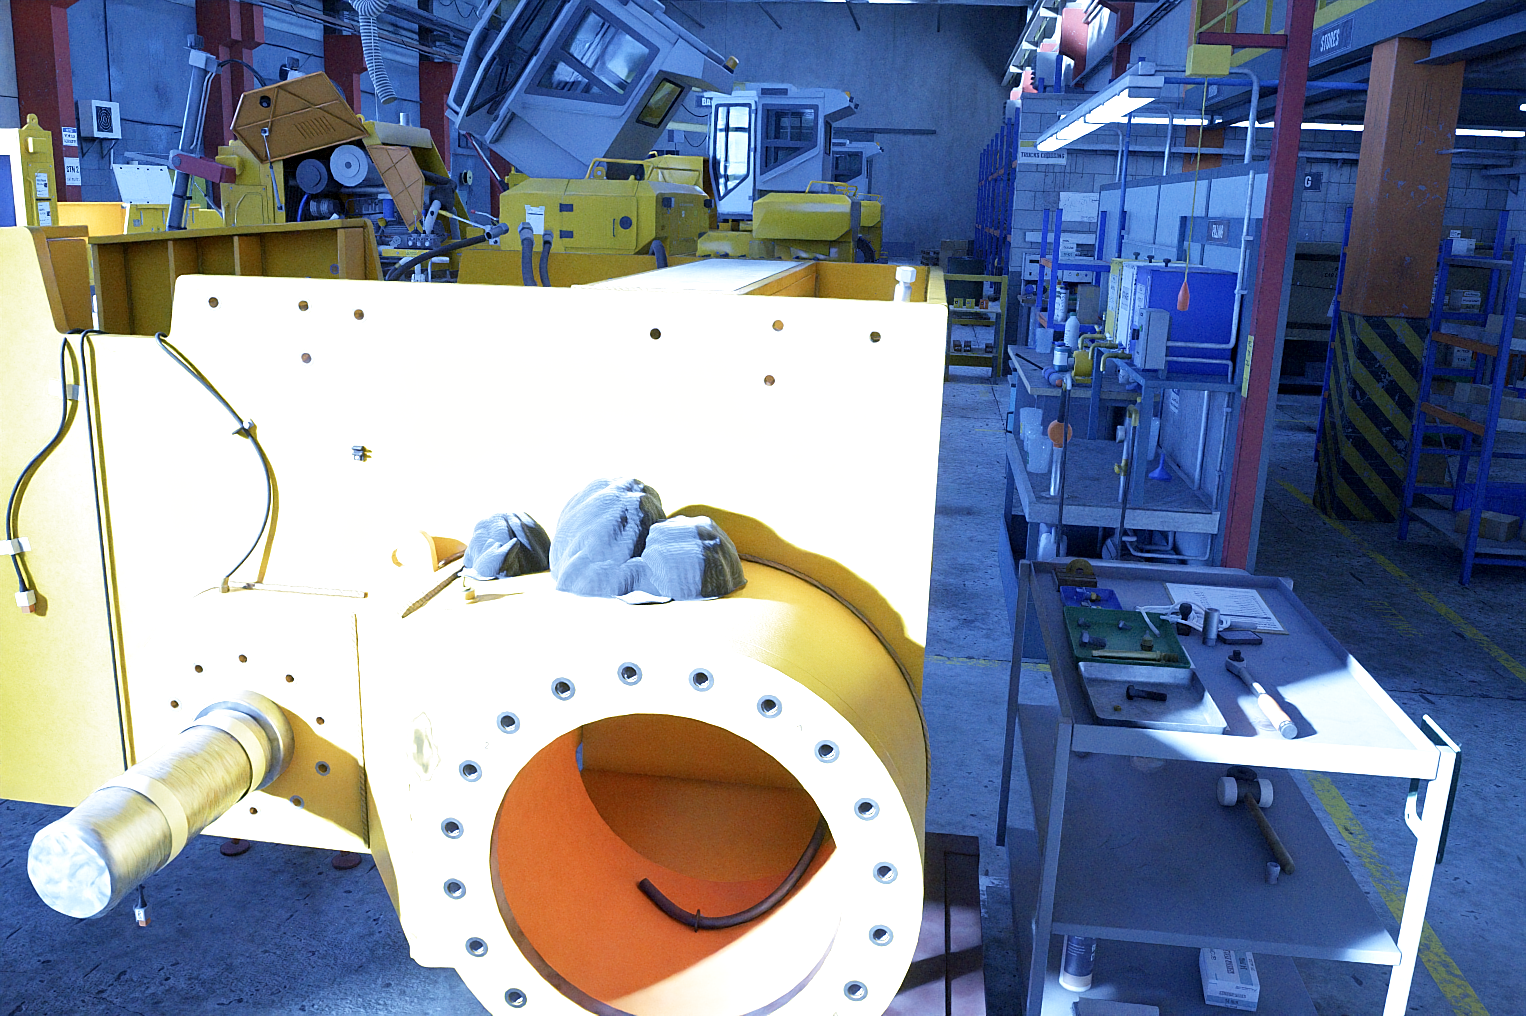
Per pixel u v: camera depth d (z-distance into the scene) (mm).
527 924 1677
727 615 1600
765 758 2373
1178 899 2227
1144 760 2799
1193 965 2613
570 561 1657
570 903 1795
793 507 1816
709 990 1722
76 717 2084
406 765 1588
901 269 1777
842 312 1739
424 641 1542
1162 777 2716
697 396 1797
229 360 1887
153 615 2014
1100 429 7640
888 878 1532
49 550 2013
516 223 9902
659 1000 1703
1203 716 2165
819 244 16708
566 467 1851
